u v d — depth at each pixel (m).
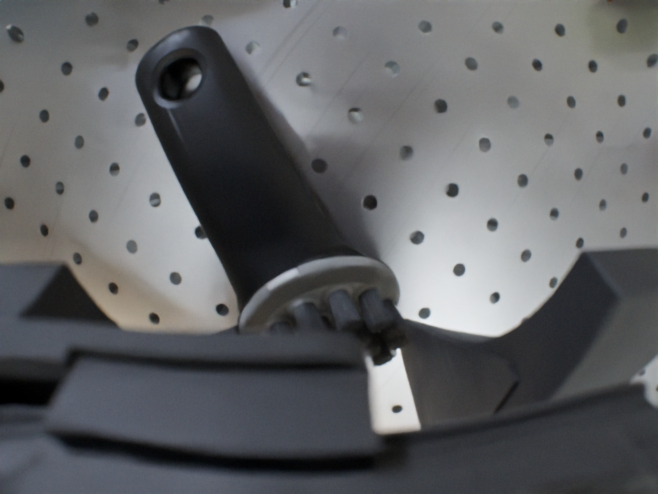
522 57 0.134
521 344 0.059
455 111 0.139
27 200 0.137
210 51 0.110
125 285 0.151
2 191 0.135
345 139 0.141
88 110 0.130
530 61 0.134
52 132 0.130
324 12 0.127
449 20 0.129
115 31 0.122
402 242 0.152
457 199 0.149
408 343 0.135
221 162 0.111
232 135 0.110
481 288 0.160
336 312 0.113
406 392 0.172
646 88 0.138
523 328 0.059
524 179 0.151
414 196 0.148
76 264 0.147
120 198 0.141
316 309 0.115
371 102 0.137
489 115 0.140
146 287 0.152
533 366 0.055
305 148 0.141
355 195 0.146
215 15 0.124
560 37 0.131
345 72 0.134
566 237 0.156
